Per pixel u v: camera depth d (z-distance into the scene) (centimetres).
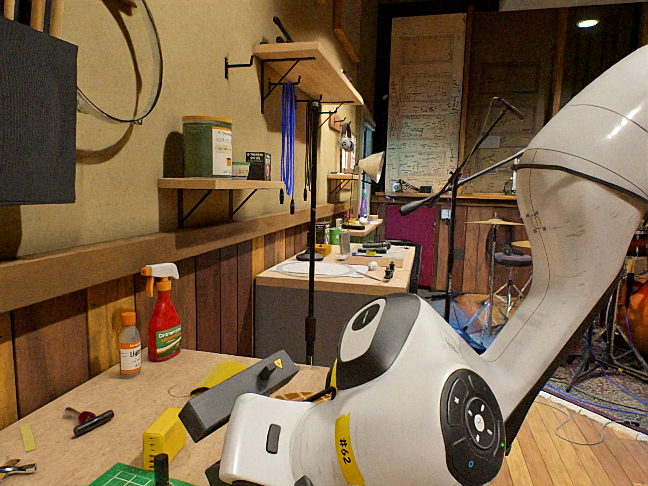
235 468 31.2
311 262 125.6
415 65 489.7
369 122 440.1
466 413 27.1
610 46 441.6
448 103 486.1
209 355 102.9
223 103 142.2
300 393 70.0
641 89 34.3
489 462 26.9
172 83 113.9
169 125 113.6
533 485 180.2
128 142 98.6
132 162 100.3
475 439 26.8
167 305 99.2
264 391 40.7
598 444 209.7
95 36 87.4
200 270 133.0
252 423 33.5
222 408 37.2
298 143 224.7
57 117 66.8
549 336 38.2
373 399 30.2
